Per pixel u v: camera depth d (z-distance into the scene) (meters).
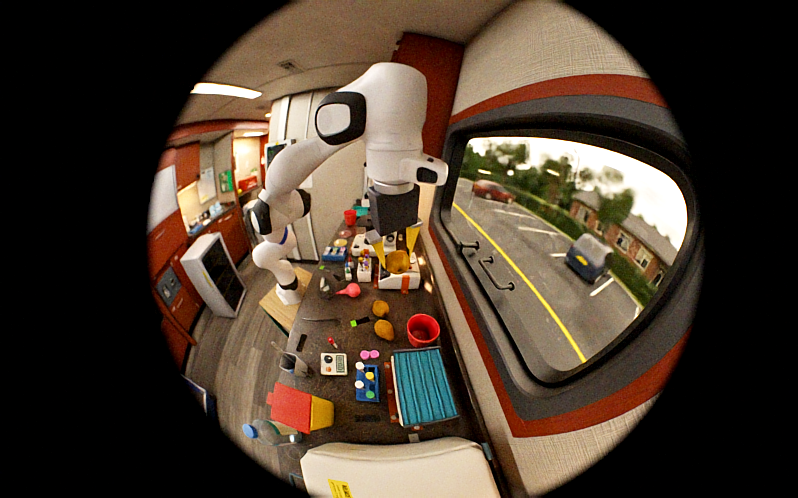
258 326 0.856
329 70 0.538
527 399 0.149
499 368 0.247
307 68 0.412
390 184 0.228
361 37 0.270
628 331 0.064
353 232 1.072
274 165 0.220
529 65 0.138
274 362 0.676
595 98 0.060
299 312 0.470
